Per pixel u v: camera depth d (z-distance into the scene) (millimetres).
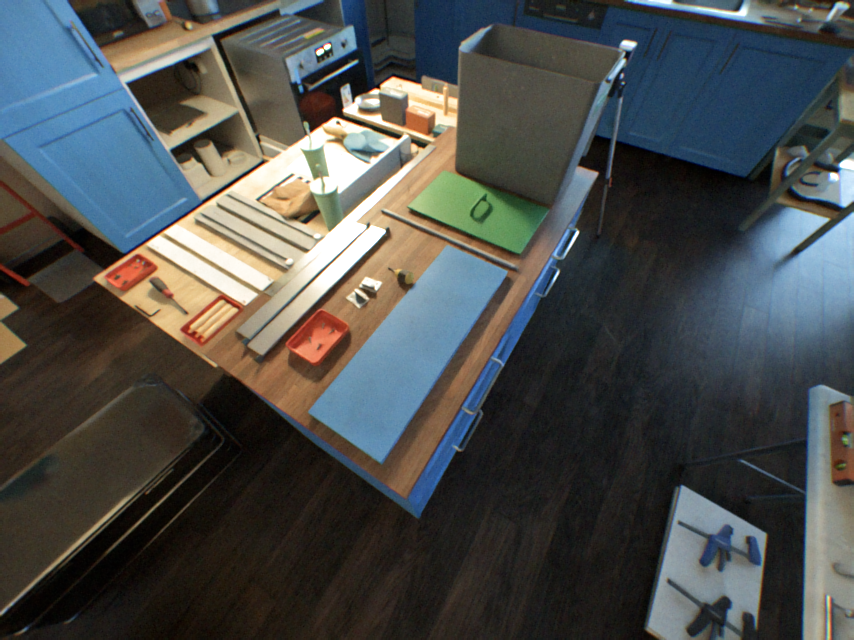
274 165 1483
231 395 1734
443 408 754
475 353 827
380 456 681
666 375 1788
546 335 1921
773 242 2314
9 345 1891
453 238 1026
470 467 1546
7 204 2058
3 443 1609
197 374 1798
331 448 964
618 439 1612
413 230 1061
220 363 815
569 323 1965
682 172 2742
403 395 750
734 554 1338
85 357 1853
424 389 758
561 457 1569
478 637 1235
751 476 1523
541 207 1097
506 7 2611
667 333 1927
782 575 1330
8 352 1867
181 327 998
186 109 2337
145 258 1172
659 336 1916
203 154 2411
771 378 1777
